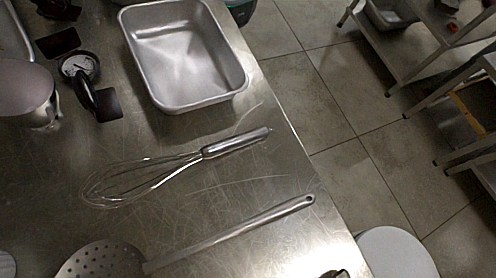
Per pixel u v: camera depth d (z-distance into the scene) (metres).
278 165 0.456
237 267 0.375
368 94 1.838
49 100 0.319
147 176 0.393
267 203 0.424
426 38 2.016
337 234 0.434
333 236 0.430
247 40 1.748
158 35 0.499
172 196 0.391
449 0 1.542
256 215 0.407
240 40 0.548
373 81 1.904
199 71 0.490
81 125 0.397
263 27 1.835
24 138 0.368
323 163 1.520
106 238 0.347
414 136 1.793
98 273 0.325
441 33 1.449
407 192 1.592
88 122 0.401
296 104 1.642
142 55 0.471
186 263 0.361
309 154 1.520
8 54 0.410
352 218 1.429
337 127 1.652
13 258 0.315
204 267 0.364
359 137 1.665
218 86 0.488
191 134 0.437
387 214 1.495
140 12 0.465
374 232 0.768
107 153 0.391
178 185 0.399
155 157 0.378
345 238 0.434
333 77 1.816
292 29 1.902
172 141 0.424
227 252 0.380
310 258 0.407
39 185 0.350
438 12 1.536
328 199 0.455
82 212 0.351
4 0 0.425
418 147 1.763
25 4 0.454
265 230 0.406
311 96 1.699
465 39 1.493
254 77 0.519
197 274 0.359
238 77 0.469
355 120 1.712
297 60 1.793
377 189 1.544
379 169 1.606
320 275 0.400
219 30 0.479
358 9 1.923
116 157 0.392
